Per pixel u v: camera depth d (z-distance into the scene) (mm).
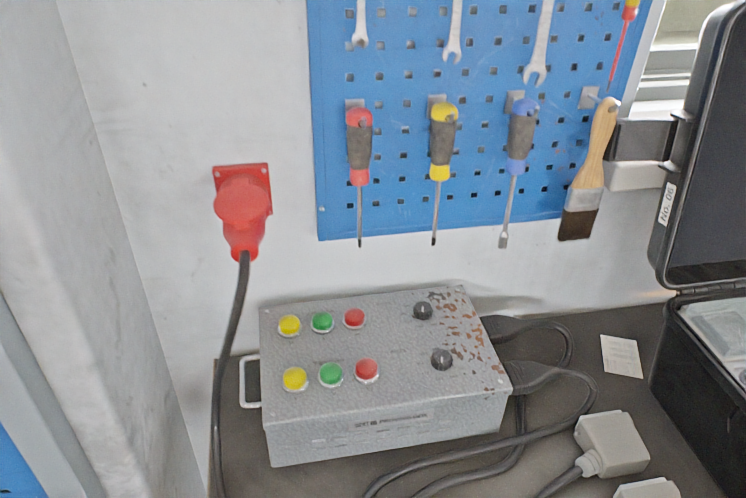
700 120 705
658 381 862
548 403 888
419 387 765
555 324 950
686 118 714
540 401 890
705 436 773
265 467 789
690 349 762
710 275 847
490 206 856
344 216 816
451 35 638
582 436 811
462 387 766
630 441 788
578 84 757
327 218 812
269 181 768
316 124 719
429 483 775
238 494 757
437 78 713
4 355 520
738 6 645
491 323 930
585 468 766
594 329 1022
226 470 784
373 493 751
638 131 751
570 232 831
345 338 835
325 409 733
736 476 724
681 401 813
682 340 776
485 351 820
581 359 963
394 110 729
